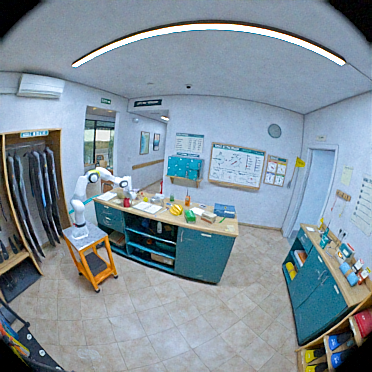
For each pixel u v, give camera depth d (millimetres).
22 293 685
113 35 753
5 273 701
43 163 1227
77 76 1464
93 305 1102
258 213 3183
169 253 1820
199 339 929
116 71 1624
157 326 1056
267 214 3125
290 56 772
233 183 3147
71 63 1032
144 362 606
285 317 1016
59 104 1549
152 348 782
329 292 630
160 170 6298
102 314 1031
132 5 400
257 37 694
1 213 861
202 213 1619
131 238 1999
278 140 2644
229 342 864
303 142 2421
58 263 1483
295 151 2578
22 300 601
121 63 1397
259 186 2998
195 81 2114
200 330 1042
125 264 1901
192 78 1995
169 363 634
